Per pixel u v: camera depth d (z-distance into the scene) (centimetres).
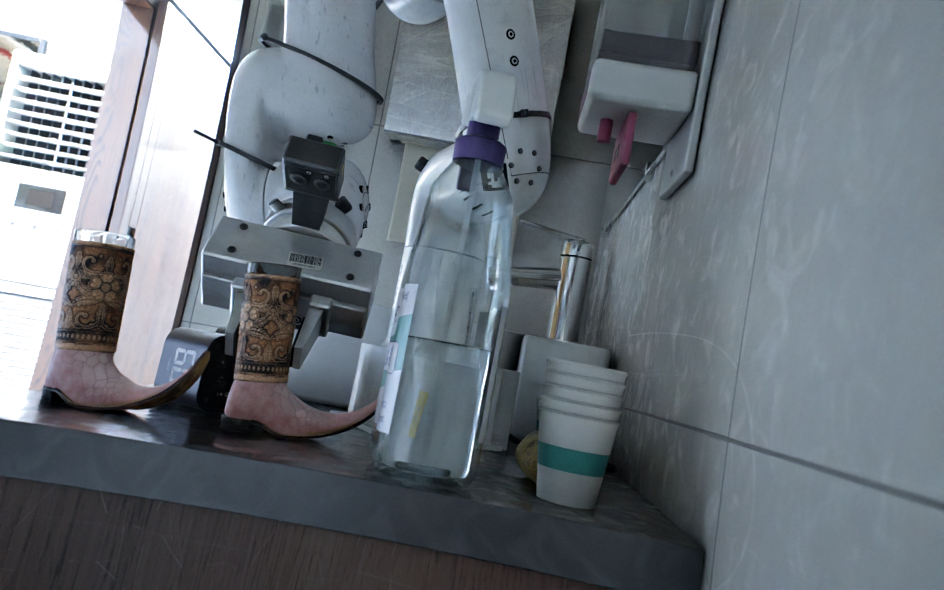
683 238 62.2
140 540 43.8
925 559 22.7
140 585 43.5
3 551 44.0
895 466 24.9
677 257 63.2
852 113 33.4
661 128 68.4
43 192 345.3
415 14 73.5
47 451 44.0
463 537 42.7
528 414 85.2
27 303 340.3
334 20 66.3
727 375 43.6
